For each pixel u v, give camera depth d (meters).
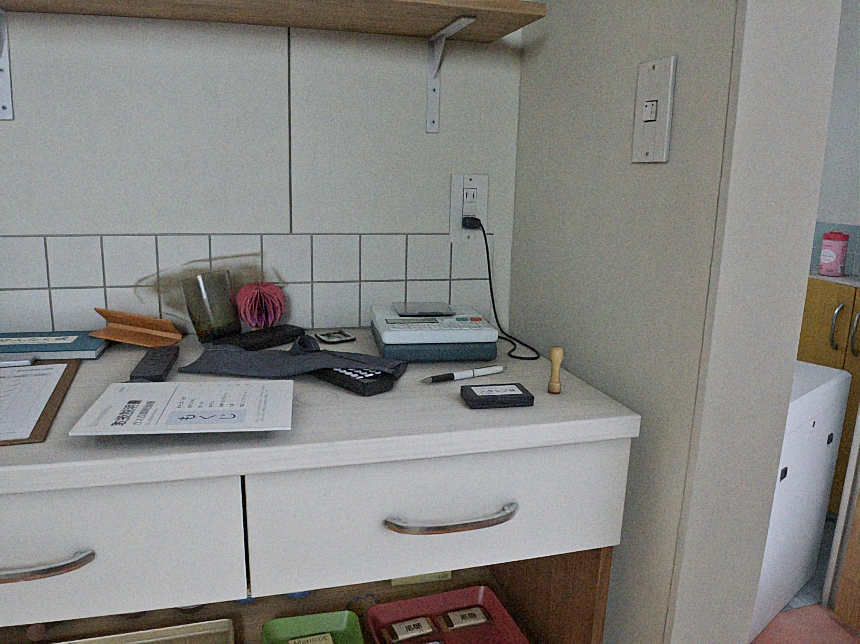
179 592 0.666
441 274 1.179
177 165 1.028
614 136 0.871
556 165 1.035
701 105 0.703
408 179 1.135
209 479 0.650
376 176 1.118
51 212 0.991
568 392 0.841
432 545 0.737
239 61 1.020
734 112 0.649
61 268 1.004
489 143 1.161
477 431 0.709
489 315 1.222
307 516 0.688
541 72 1.071
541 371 0.930
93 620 1.041
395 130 1.110
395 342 0.934
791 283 0.711
